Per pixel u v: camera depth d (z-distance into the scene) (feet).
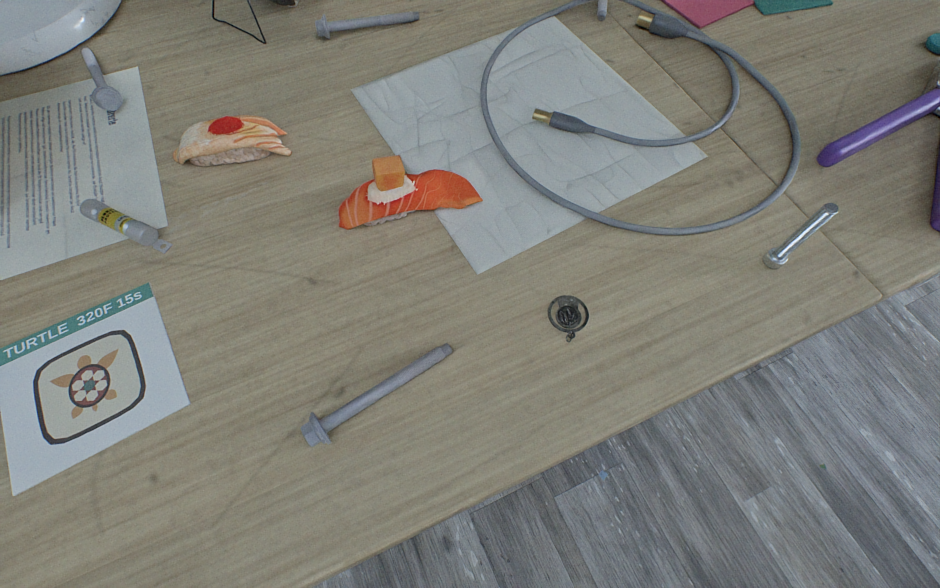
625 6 1.431
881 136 1.130
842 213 1.067
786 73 1.290
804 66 1.304
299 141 1.166
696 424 3.612
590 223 1.051
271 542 0.755
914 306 4.092
